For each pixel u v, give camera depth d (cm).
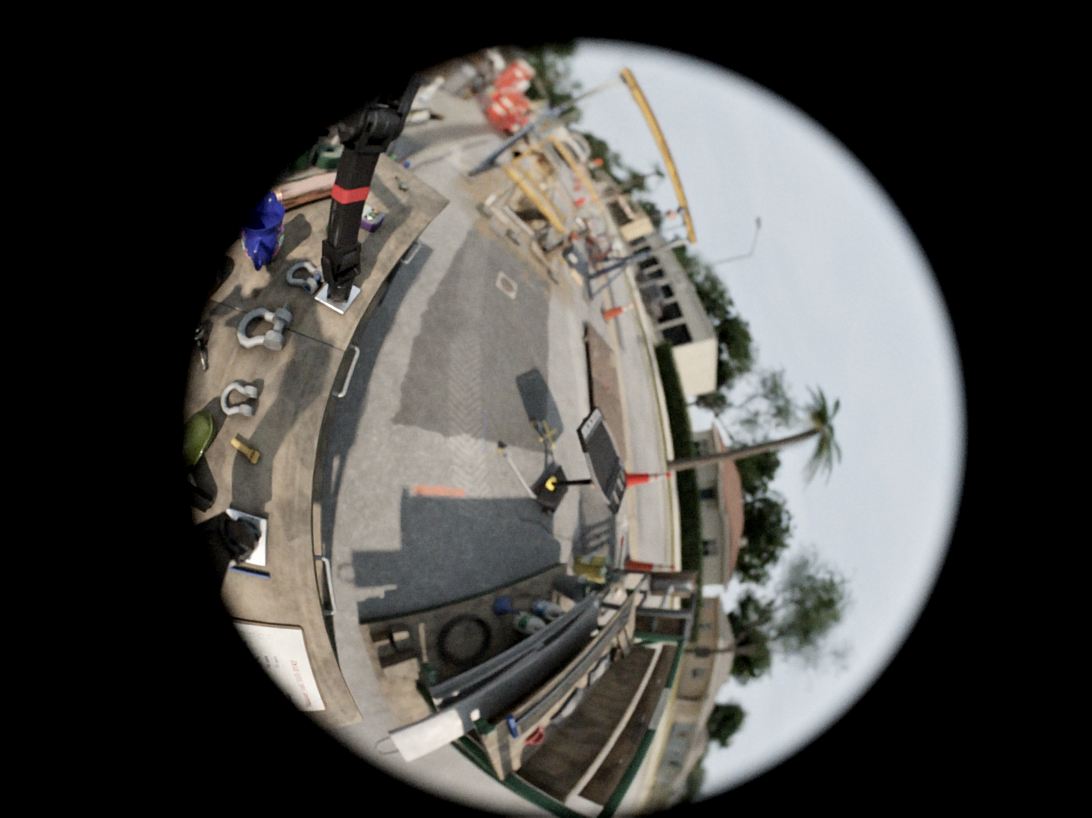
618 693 68.8
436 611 84.9
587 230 242.6
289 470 18.2
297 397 20.8
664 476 352.6
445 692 42.7
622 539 216.3
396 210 34.8
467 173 147.4
